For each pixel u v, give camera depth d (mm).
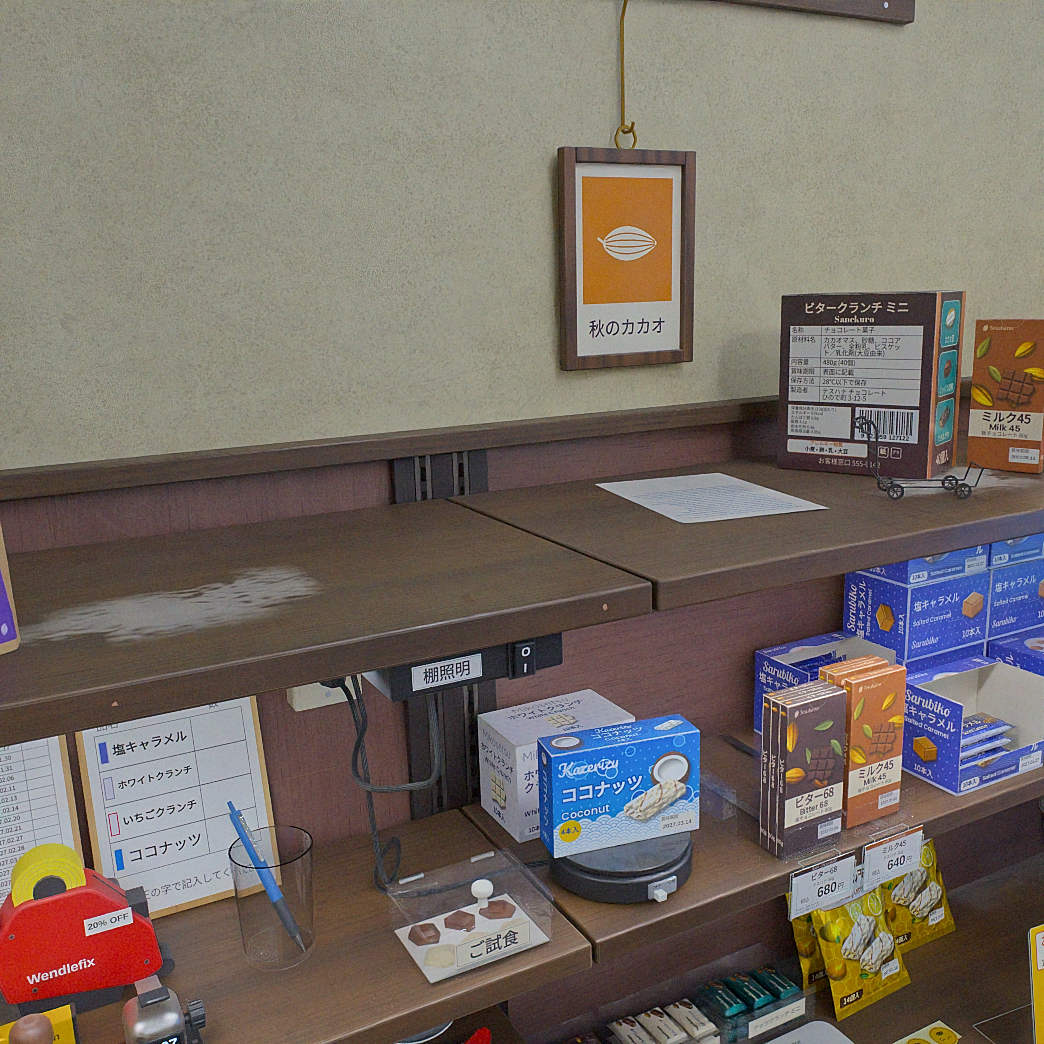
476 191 1056
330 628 660
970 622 1312
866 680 1036
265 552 859
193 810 972
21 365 889
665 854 967
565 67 1077
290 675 625
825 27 1225
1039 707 1186
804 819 1013
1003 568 1323
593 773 960
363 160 996
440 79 1017
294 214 974
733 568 776
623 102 1108
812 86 1231
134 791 950
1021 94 1398
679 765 988
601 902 957
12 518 889
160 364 942
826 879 1019
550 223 1101
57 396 907
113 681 579
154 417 948
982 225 1408
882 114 1290
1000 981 1399
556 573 770
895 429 1080
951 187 1368
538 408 1135
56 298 892
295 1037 795
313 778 1066
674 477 1131
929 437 1061
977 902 1576
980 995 1373
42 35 852
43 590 766
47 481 878
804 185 1252
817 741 1001
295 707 1017
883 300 1062
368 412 1044
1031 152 1428
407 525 942
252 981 862
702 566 777
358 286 1016
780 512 945
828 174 1267
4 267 870
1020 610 1356
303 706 1020
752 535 866
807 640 1318
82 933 814
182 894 963
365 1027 805
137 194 908
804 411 1137
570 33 1073
